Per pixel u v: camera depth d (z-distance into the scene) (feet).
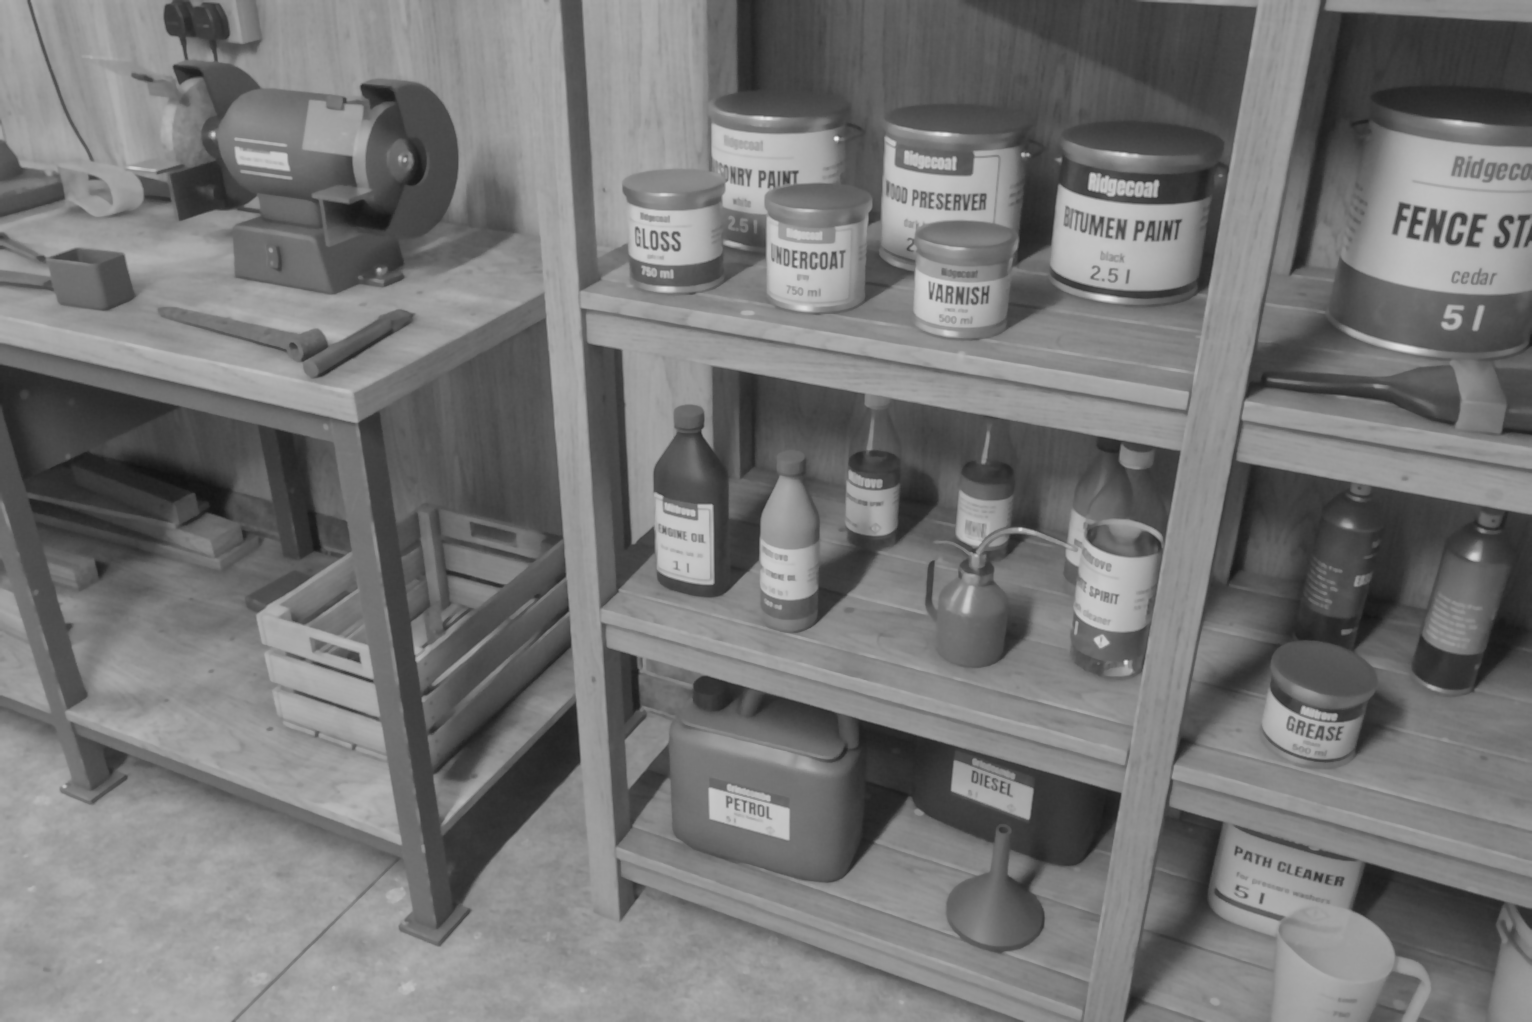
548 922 5.999
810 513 4.841
